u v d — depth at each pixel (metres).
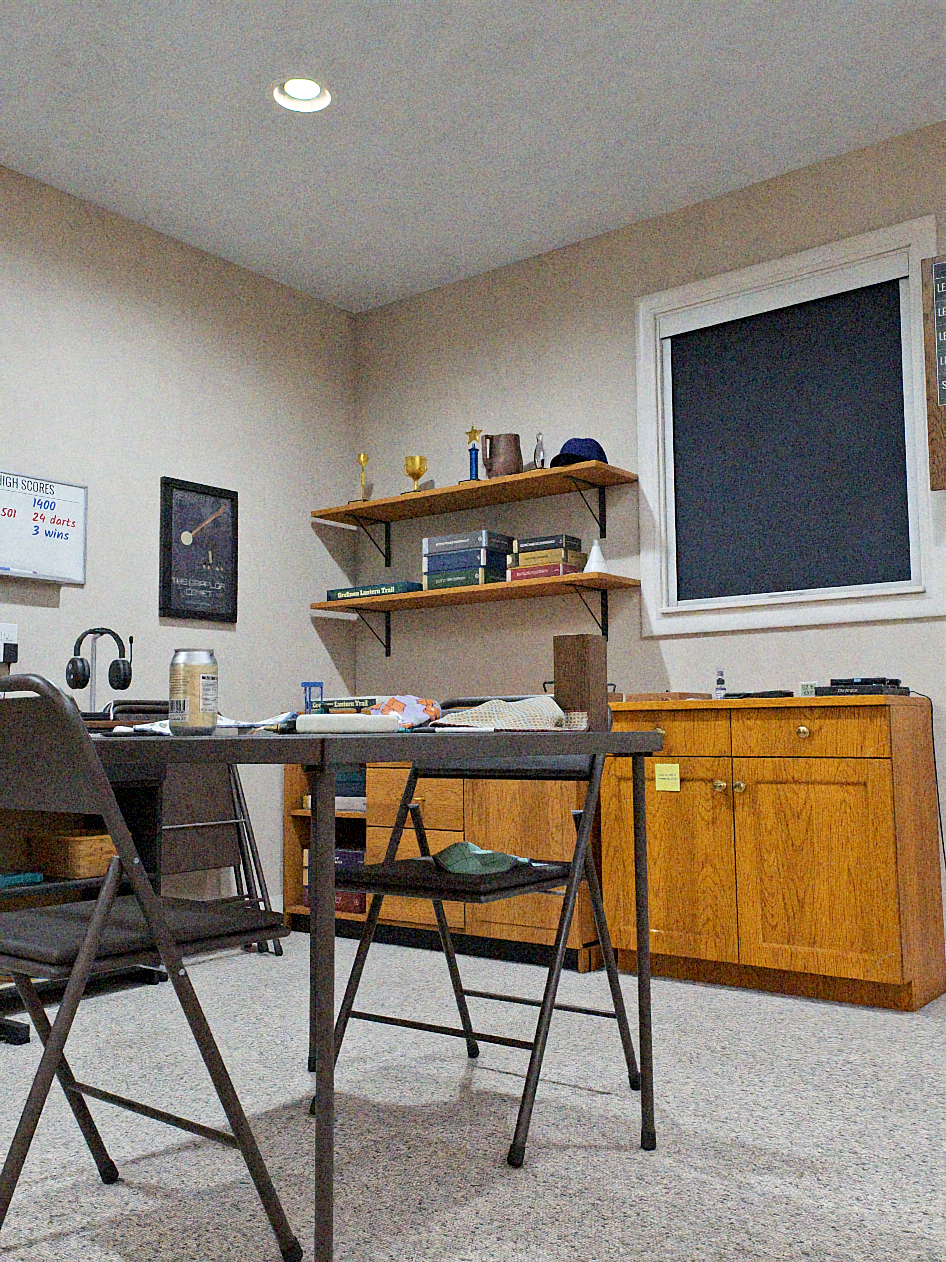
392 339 4.577
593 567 3.733
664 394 3.815
